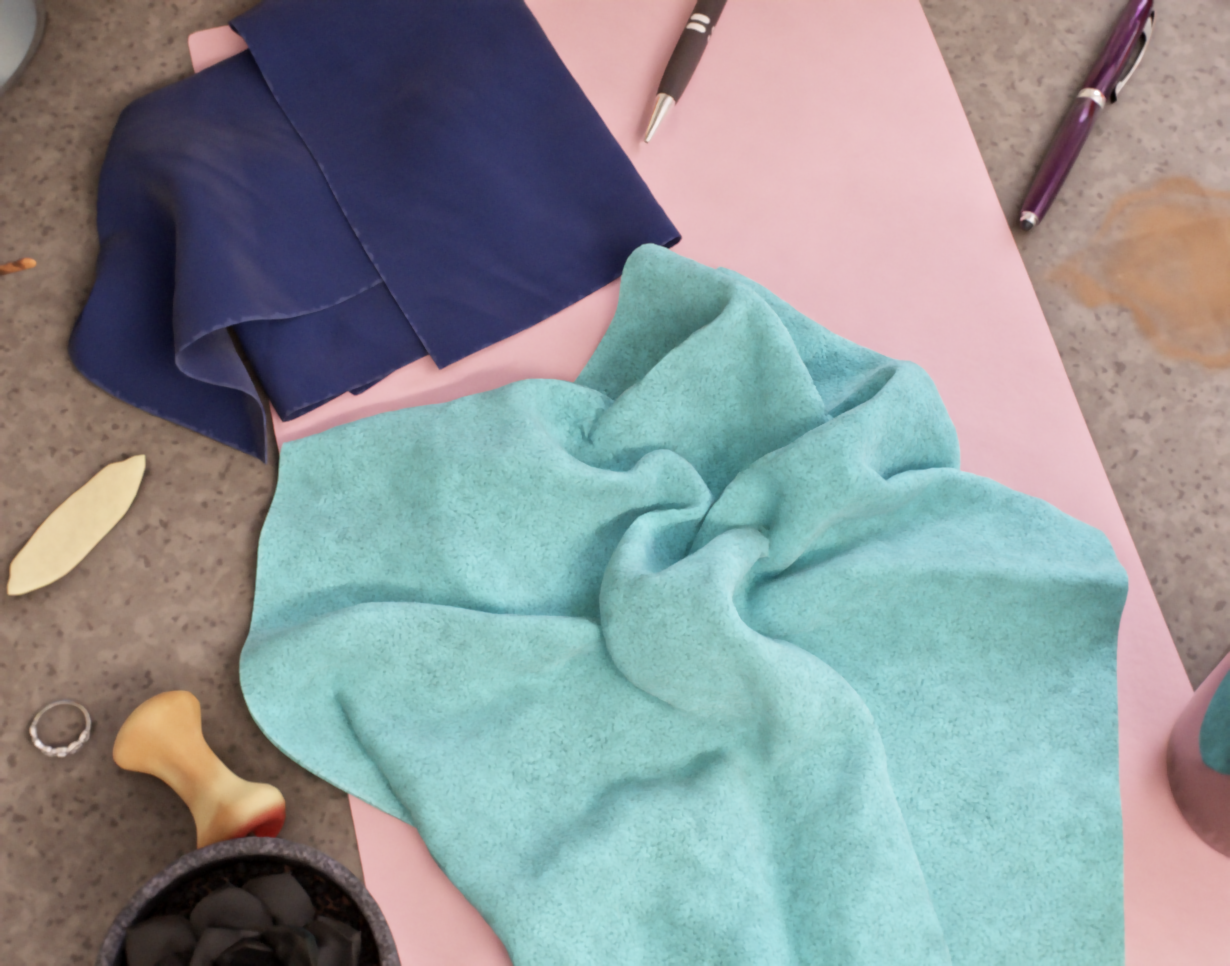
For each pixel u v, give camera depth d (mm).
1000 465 692
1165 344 716
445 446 666
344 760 635
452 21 757
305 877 554
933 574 645
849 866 610
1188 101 765
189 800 616
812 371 703
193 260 682
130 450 692
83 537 675
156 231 725
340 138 746
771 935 608
